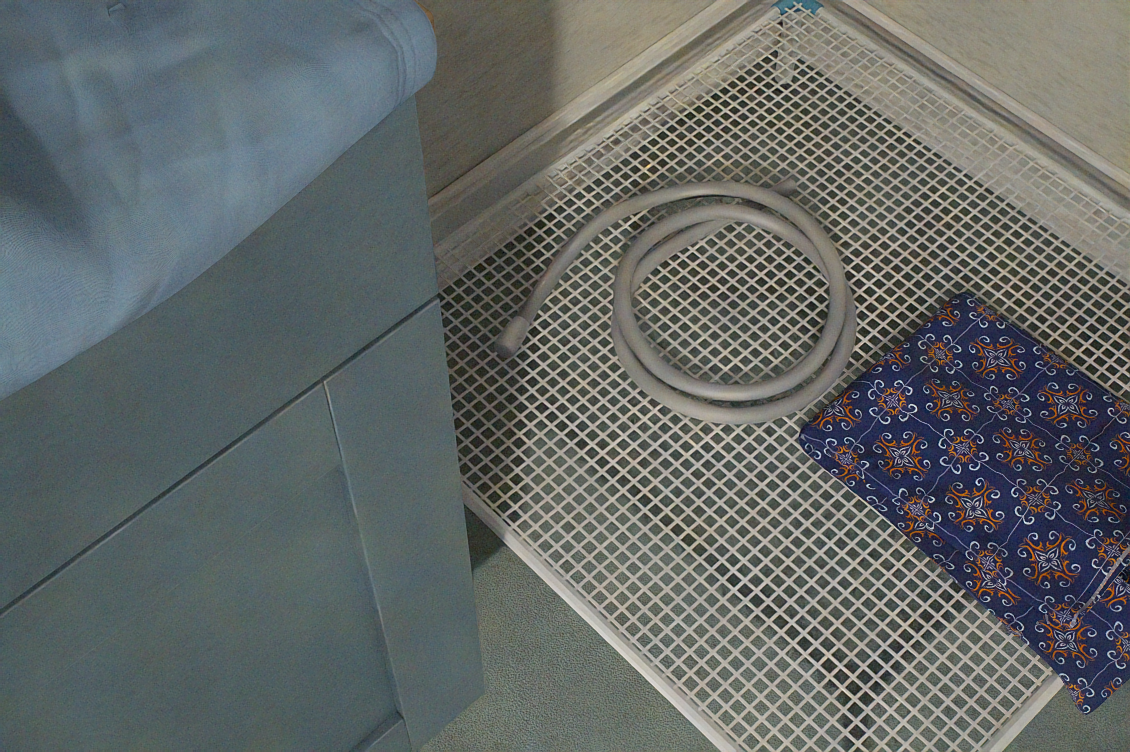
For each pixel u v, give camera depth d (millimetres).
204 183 528
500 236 1500
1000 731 1094
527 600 1293
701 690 1247
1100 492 1185
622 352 1265
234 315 613
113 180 521
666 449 1376
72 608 662
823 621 1282
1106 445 1218
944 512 1179
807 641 1271
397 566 872
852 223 1524
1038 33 1412
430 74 585
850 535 1327
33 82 536
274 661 854
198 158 529
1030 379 1253
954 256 1500
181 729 825
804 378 1254
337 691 943
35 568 624
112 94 542
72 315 505
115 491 630
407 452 793
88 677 723
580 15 1404
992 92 1489
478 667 1073
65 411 575
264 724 897
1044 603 1137
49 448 582
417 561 887
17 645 649
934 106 1439
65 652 680
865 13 1559
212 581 749
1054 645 1122
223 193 532
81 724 745
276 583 798
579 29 1417
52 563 630
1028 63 1443
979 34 1469
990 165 1396
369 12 567
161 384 607
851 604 1290
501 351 1269
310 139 552
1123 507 1176
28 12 557
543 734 1227
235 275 597
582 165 1542
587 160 1546
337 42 558
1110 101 1395
